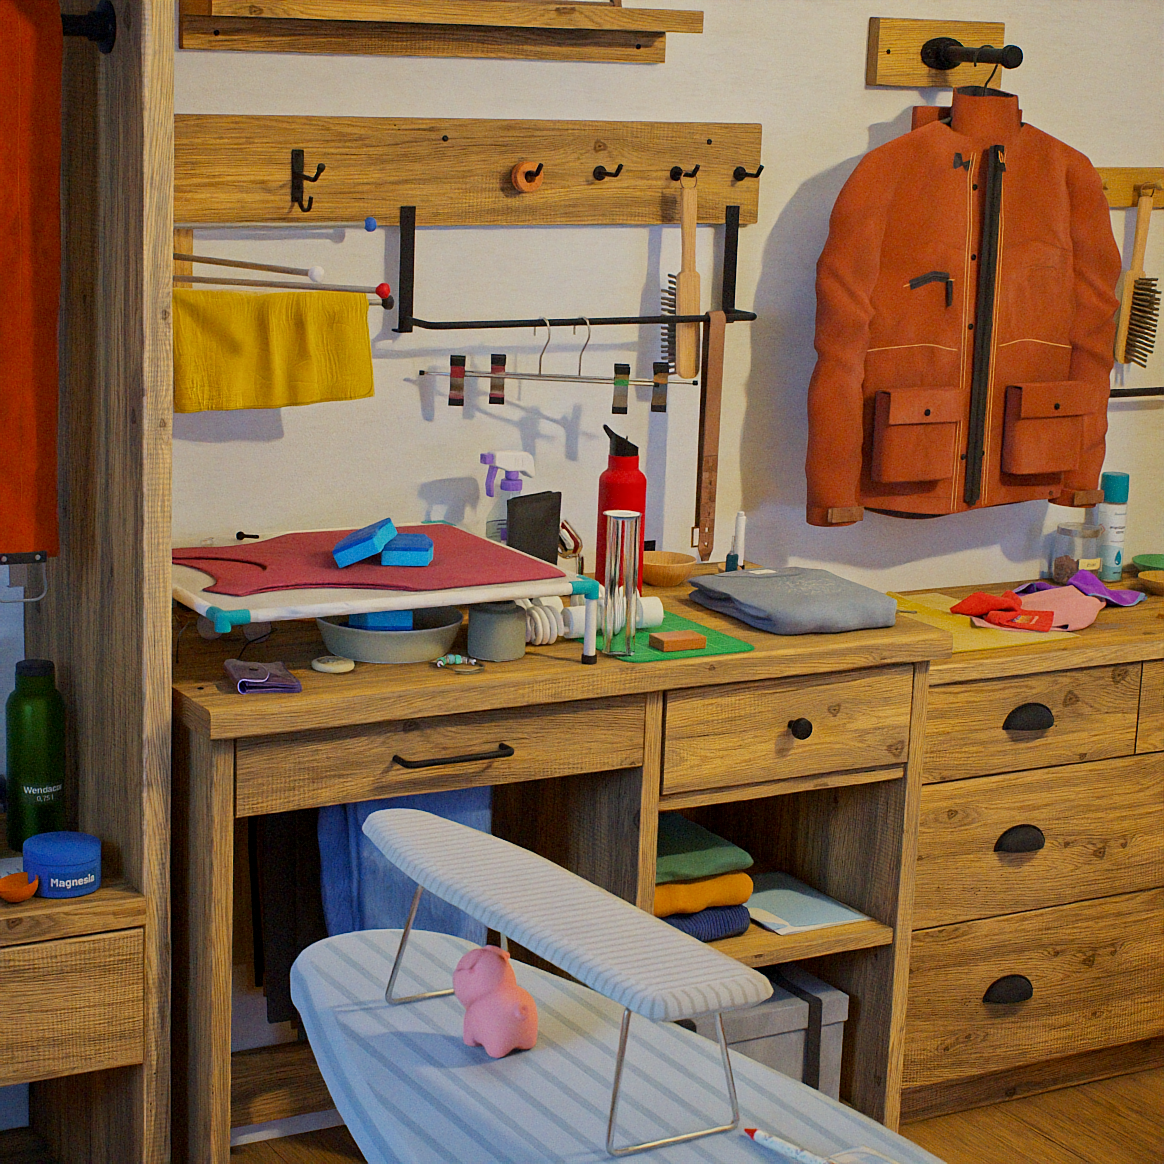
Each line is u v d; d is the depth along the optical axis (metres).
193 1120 3.456
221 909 3.345
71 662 3.520
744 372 4.236
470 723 3.474
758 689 3.705
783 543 4.346
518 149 3.917
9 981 3.264
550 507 3.848
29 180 3.180
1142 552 4.761
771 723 3.729
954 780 4.054
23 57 3.145
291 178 3.742
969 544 4.550
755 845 4.258
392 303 3.724
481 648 3.548
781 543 4.344
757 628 3.812
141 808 3.320
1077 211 4.298
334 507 3.911
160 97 3.134
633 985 1.935
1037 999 4.231
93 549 3.407
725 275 4.146
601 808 3.746
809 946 3.865
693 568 4.080
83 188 3.336
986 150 4.172
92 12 3.195
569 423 4.089
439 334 3.941
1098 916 4.262
